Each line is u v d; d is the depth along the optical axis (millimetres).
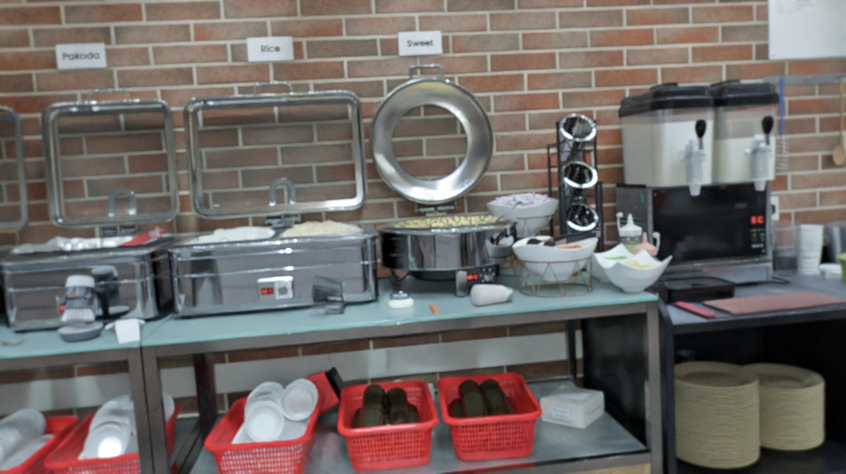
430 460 1833
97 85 2182
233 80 2235
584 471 1784
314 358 2338
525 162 2393
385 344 2385
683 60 2430
